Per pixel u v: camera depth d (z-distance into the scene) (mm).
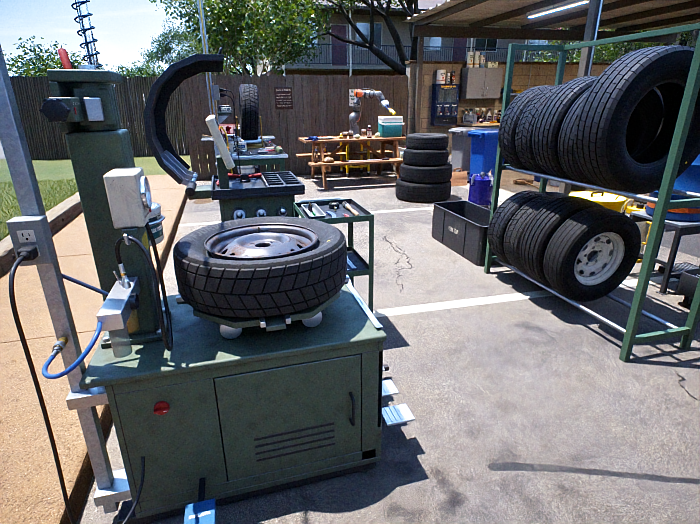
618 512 1494
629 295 3121
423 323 2757
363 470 1668
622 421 1910
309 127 8077
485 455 1733
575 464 1688
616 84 2111
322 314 1590
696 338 2560
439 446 1779
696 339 2550
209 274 1256
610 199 3853
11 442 1695
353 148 8439
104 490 1407
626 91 2086
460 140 7421
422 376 2229
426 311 2913
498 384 2161
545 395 2079
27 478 1532
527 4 6797
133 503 1407
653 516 1480
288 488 1594
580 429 1865
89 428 1332
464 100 8733
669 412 1963
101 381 1231
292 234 1660
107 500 1399
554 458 1716
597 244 2709
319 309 1415
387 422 1668
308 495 1565
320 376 1439
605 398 2056
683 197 2976
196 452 1408
